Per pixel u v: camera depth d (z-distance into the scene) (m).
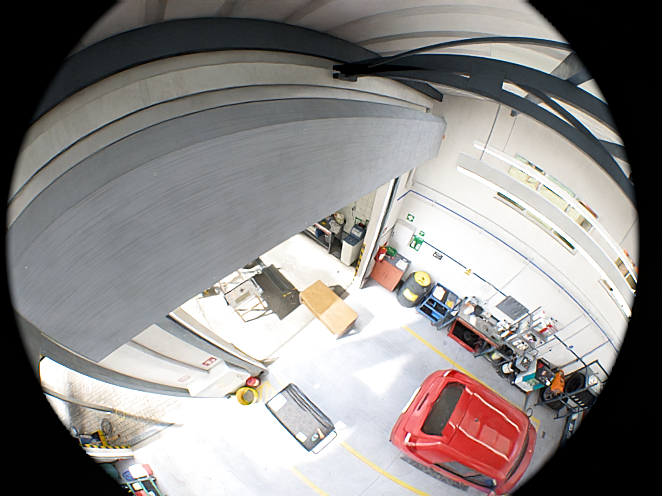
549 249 1.533
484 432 1.001
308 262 4.934
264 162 0.442
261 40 0.409
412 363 3.032
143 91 0.300
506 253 2.182
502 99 0.368
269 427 2.146
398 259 3.932
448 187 2.550
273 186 0.508
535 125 1.096
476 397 1.413
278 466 1.614
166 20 0.169
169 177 0.287
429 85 1.416
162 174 0.273
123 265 0.276
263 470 1.517
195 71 0.382
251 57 0.510
